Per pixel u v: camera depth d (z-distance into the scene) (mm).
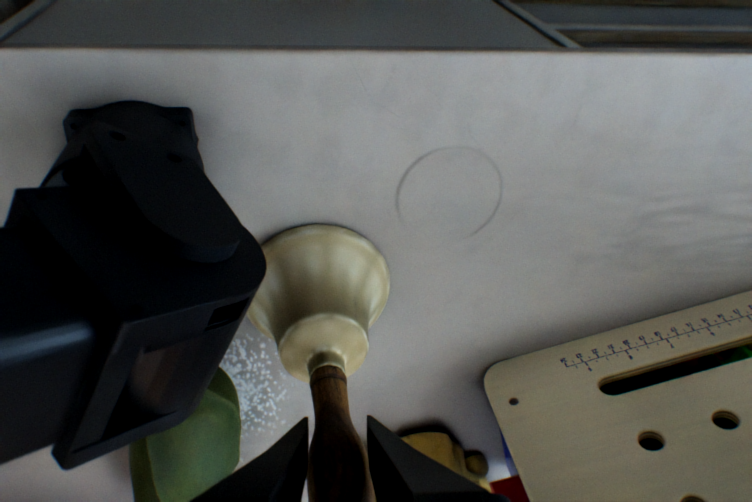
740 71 321
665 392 354
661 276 385
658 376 408
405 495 187
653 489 310
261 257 221
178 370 201
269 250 328
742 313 387
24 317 156
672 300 397
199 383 215
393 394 405
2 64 269
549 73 306
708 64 316
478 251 356
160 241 189
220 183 312
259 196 319
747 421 328
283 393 390
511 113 315
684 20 1080
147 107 281
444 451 417
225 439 336
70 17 735
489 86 306
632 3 1029
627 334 395
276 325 313
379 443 220
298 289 313
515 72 304
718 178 353
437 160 322
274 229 330
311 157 312
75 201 195
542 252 362
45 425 175
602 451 333
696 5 1046
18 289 162
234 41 678
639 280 384
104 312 167
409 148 317
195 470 329
